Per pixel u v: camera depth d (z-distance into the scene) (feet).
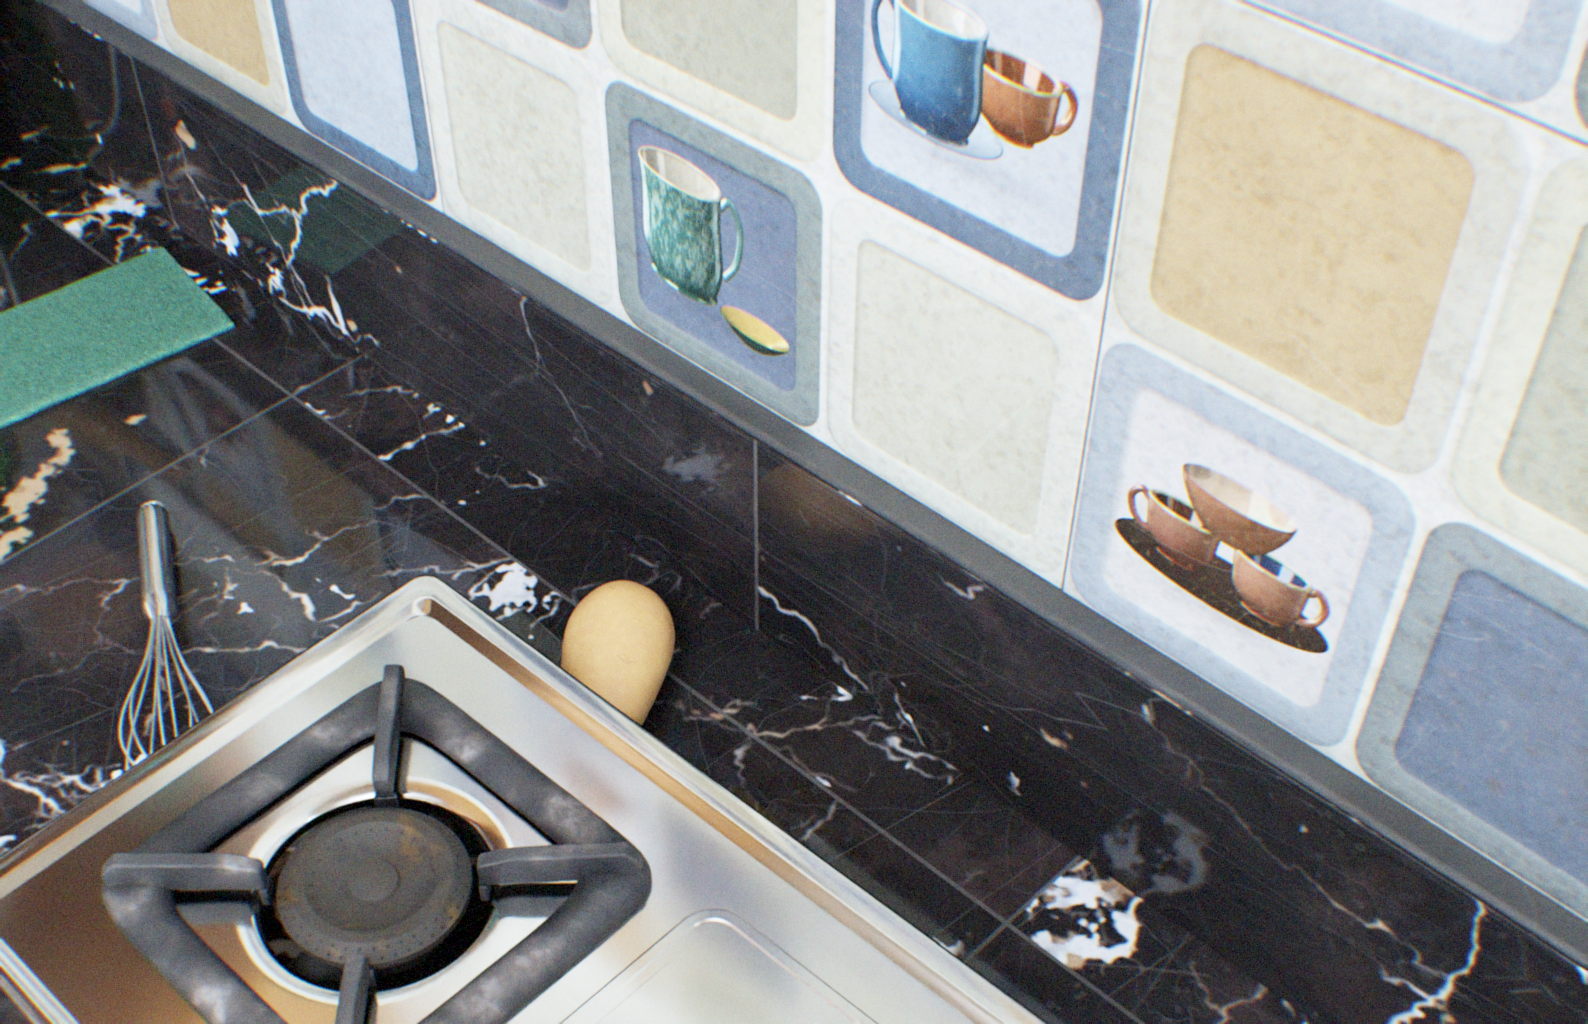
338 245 3.832
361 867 2.663
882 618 3.110
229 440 3.865
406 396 3.939
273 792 2.760
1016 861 3.061
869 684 3.254
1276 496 2.374
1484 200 1.908
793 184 2.738
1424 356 2.079
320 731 2.815
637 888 2.613
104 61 4.192
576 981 2.540
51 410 3.960
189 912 2.641
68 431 3.909
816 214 2.738
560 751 2.818
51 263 4.339
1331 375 2.198
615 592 3.274
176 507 3.730
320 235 3.868
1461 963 2.510
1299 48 1.973
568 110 3.061
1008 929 2.971
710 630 3.441
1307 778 2.549
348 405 3.926
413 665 2.949
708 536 3.381
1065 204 2.366
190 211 4.297
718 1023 2.485
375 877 2.649
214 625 3.500
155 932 2.578
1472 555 2.181
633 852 2.601
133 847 2.724
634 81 2.885
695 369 3.199
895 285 2.702
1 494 3.781
